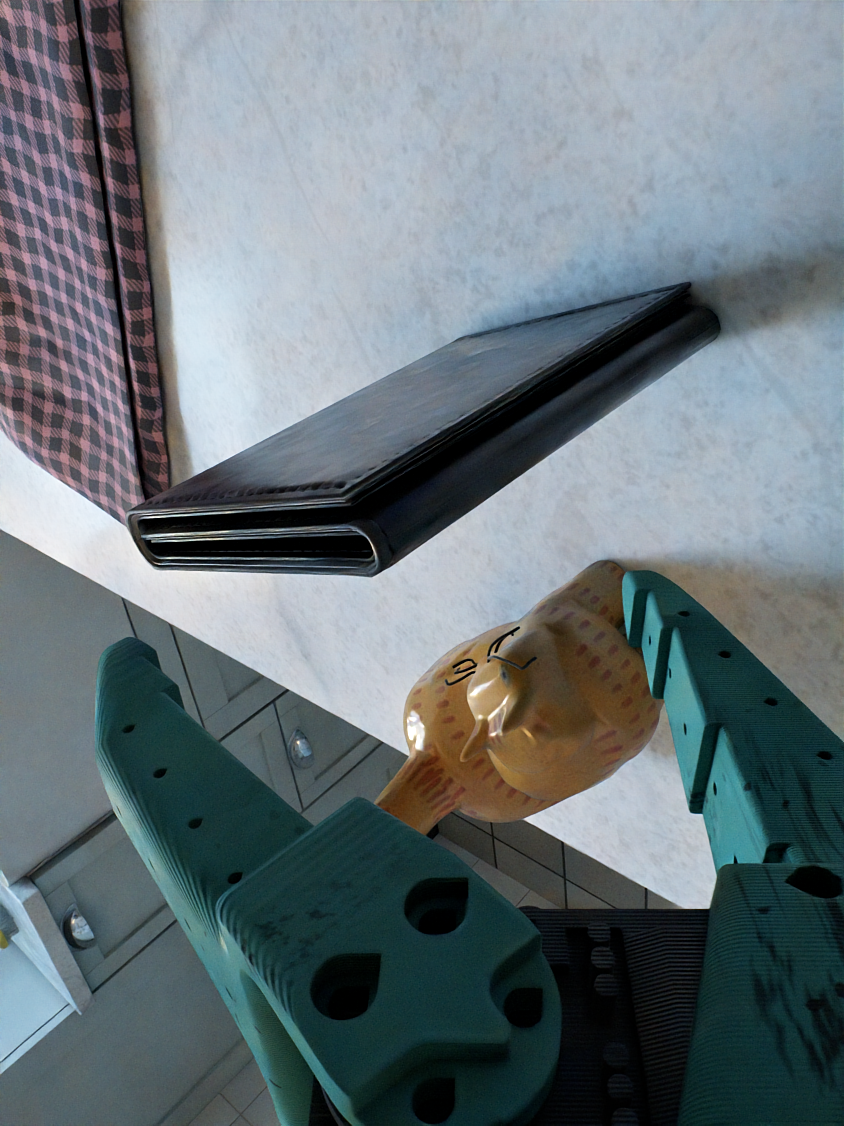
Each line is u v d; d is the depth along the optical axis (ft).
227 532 0.537
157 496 0.626
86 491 1.393
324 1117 0.244
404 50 0.722
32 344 1.325
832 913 0.251
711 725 0.373
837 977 0.236
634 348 0.602
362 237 0.847
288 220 0.903
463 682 0.830
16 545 3.944
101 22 0.912
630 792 0.965
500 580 0.945
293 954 0.249
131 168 1.011
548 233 0.713
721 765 0.370
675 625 0.427
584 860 6.436
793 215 0.587
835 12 0.520
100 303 1.147
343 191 0.836
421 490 0.474
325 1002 0.246
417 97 0.735
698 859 0.943
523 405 0.543
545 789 0.751
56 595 4.152
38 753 4.300
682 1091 0.231
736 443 0.690
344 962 0.249
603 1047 0.255
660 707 0.779
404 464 0.476
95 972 4.958
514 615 0.956
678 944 0.267
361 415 0.624
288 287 0.951
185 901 0.322
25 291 1.274
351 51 0.757
